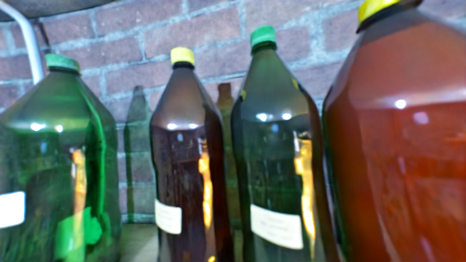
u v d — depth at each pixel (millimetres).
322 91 266
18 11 419
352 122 128
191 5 330
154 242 294
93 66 398
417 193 109
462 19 233
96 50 393
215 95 316
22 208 193
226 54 308
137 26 365
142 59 365
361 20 151
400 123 109
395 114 110
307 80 271
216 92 315
